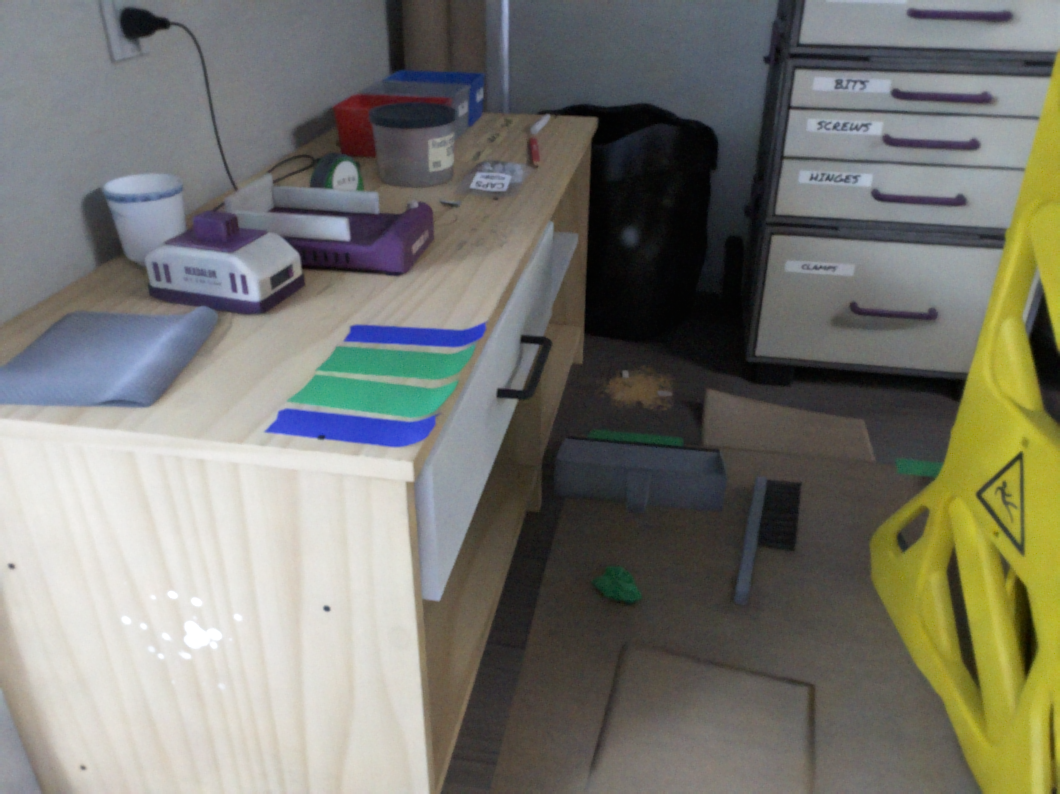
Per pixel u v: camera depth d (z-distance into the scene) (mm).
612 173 1740
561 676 1108
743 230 2118
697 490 1397
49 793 929
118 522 722
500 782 975
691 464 1524
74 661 817
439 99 1407
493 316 859
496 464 1368
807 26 1451
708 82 1974
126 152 996
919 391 1766
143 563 740
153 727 844
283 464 650
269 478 671
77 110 911
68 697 845
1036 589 860
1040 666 854
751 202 1779
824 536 1358
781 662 1132
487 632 1065
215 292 847
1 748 866
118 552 739
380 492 659
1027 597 1083
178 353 757
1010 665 938
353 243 933
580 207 1698
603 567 1290
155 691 818
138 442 664
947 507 1052
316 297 887
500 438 933
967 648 1155
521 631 1177
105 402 696
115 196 901
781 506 1365
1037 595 858
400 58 1884
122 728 853
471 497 815
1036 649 996
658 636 1170
